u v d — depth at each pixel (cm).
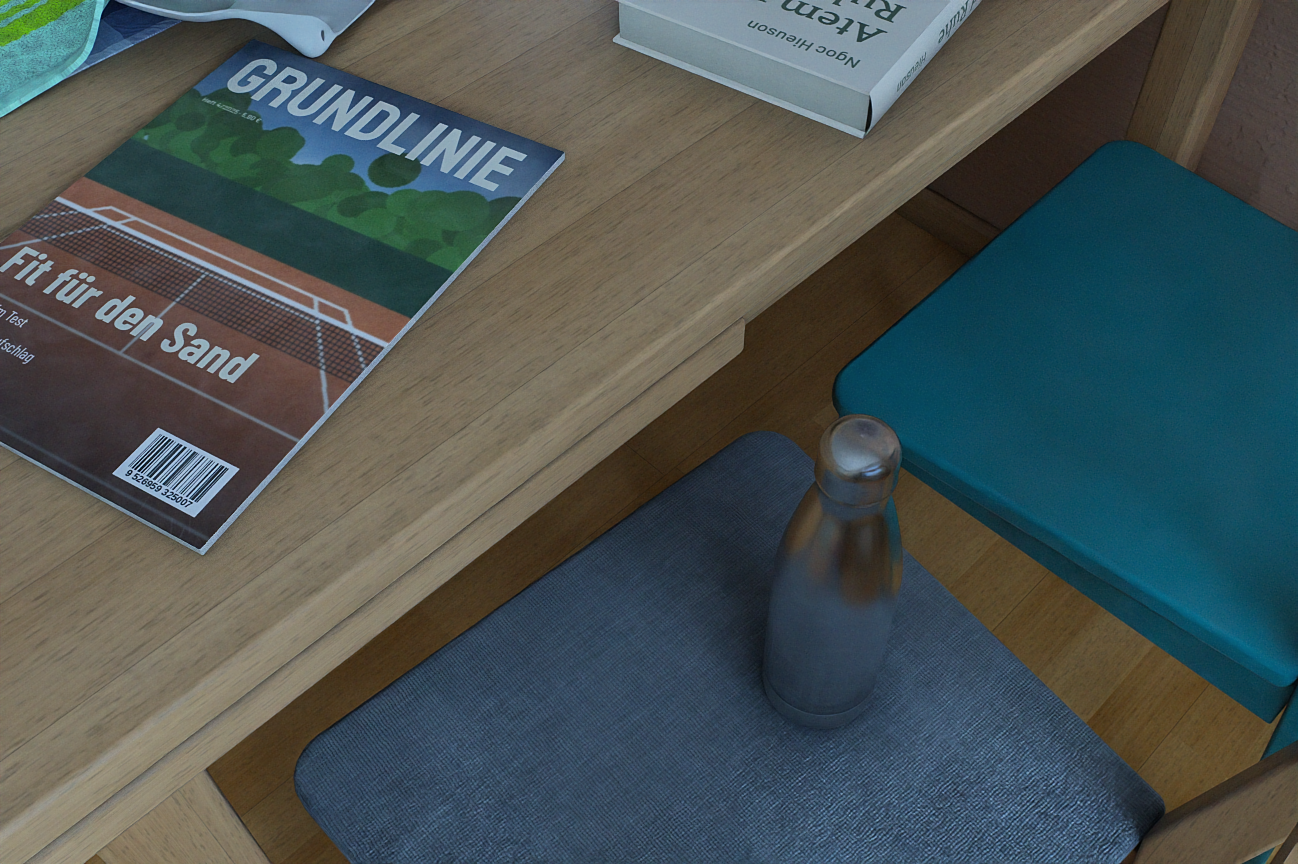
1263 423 93.9
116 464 54.9
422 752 79.1
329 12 75.0
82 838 49.0
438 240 63.0
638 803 76.9
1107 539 87.9
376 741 79.6
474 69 72.3
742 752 78.8
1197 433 93.4
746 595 85.7
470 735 79.8
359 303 60.5
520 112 69.8
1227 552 87.1
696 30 69.4
